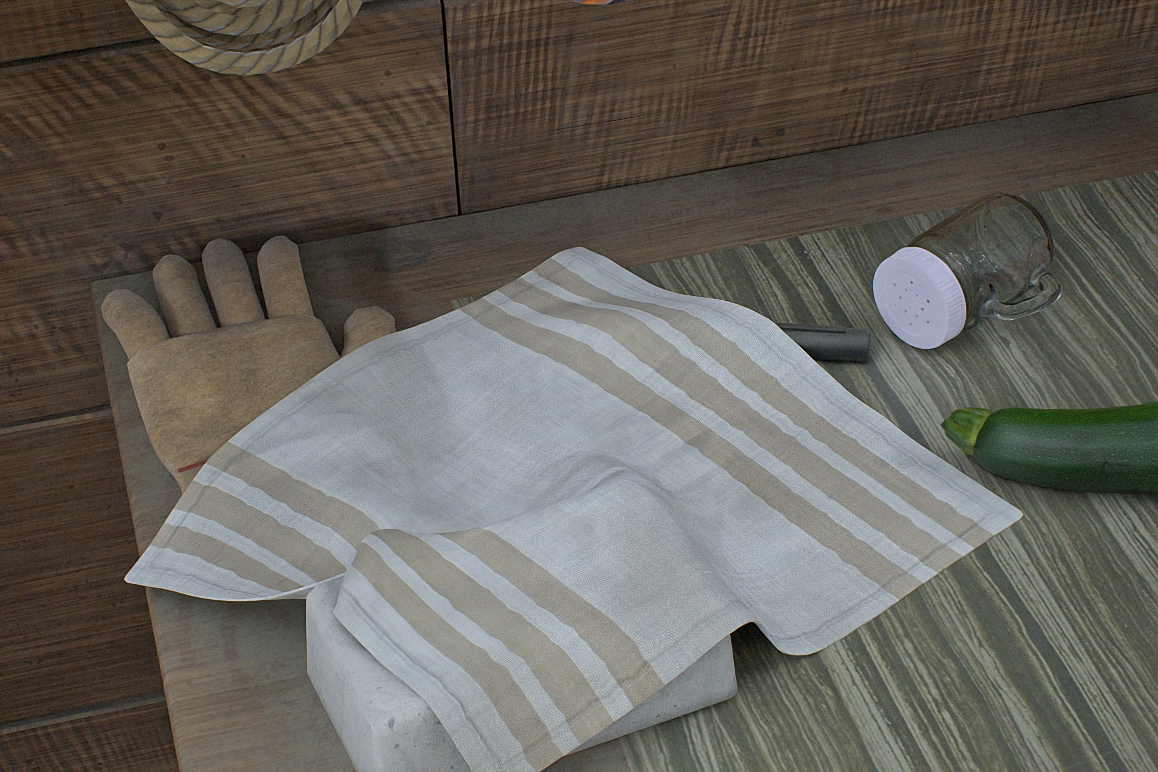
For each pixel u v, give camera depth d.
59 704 1.528
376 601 1.051
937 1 1.388
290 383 1.231
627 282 1.325
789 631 1.106
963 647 1.101
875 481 1.189
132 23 1.274
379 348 1.256
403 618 1.047
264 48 1.300
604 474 1.152
